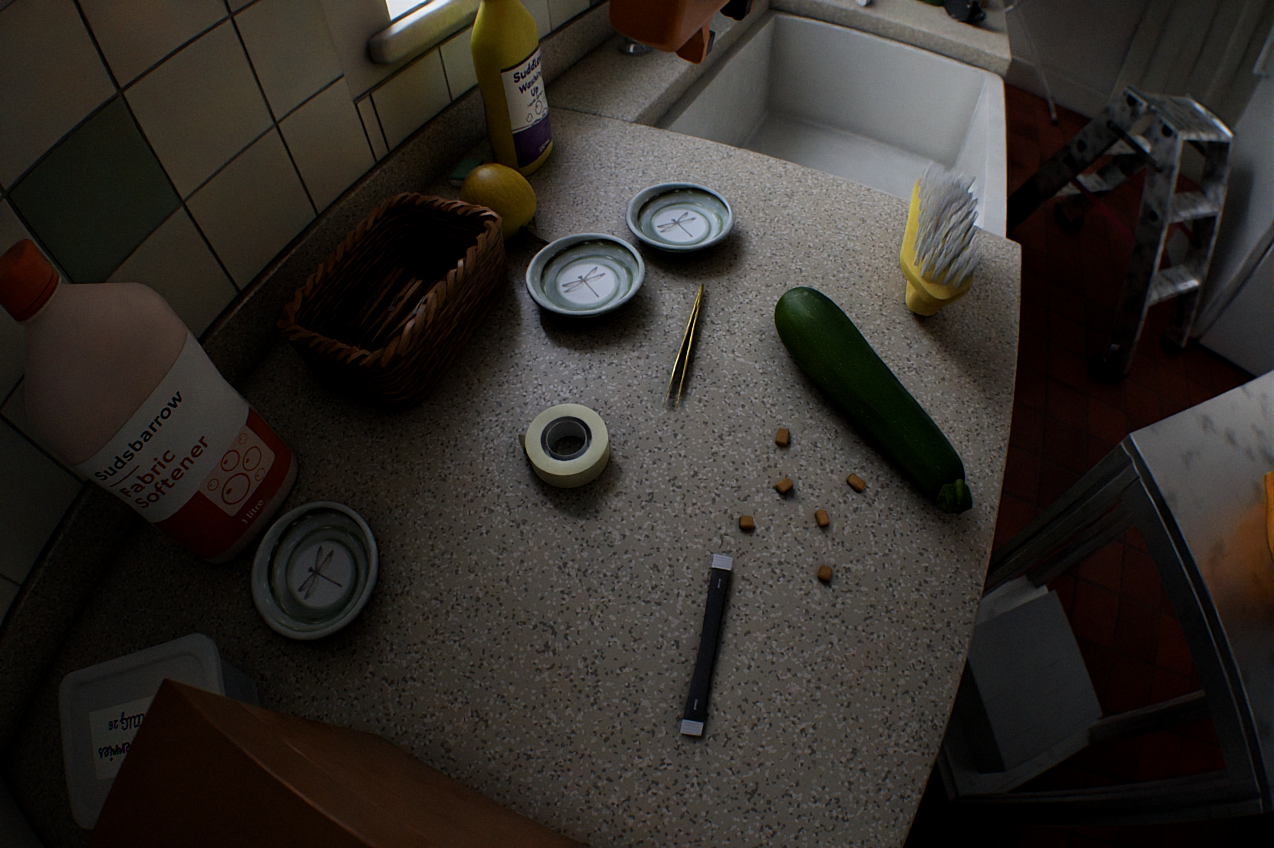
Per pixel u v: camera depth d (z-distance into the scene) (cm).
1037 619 92.4
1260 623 32.8
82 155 26.4
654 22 23.8
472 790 29.7
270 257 45.6
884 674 32.5
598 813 29.2
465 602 36.3
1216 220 120.0
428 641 34.9
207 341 41.8
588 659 34.2
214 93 33.9
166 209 34.5
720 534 38.1
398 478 41.2
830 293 49.1
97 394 23.7
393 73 49.7
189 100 32.3
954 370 44.3
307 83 41.2
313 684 33.3
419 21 46.4
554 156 61.5
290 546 37.4
